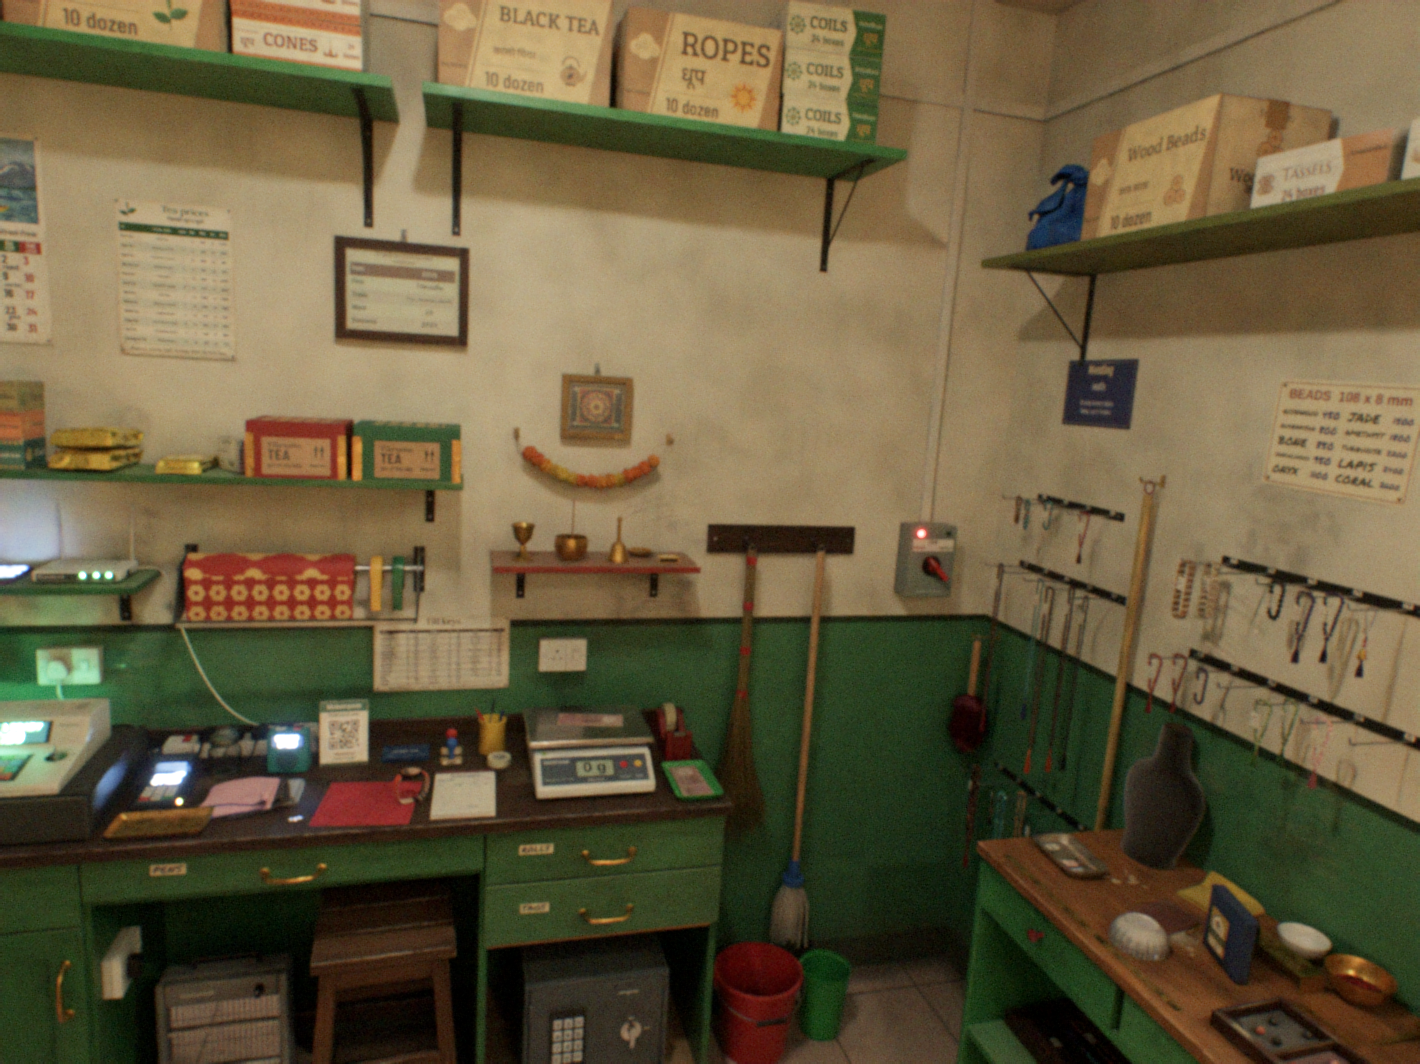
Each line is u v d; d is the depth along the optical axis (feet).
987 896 6.613
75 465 6.188
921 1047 8.431
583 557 7.667
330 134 6.838
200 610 6.798
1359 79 5.420
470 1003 8.017
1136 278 7.184
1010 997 6.933
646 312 7.708
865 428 8.440
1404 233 5.133
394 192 7.026
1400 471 5.148
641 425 7.875
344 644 7.552
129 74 6.091
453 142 7.062
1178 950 5.485
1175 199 5.632
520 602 7.880
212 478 6.453
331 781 6.892
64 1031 6.012
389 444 6.733
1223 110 5.311
